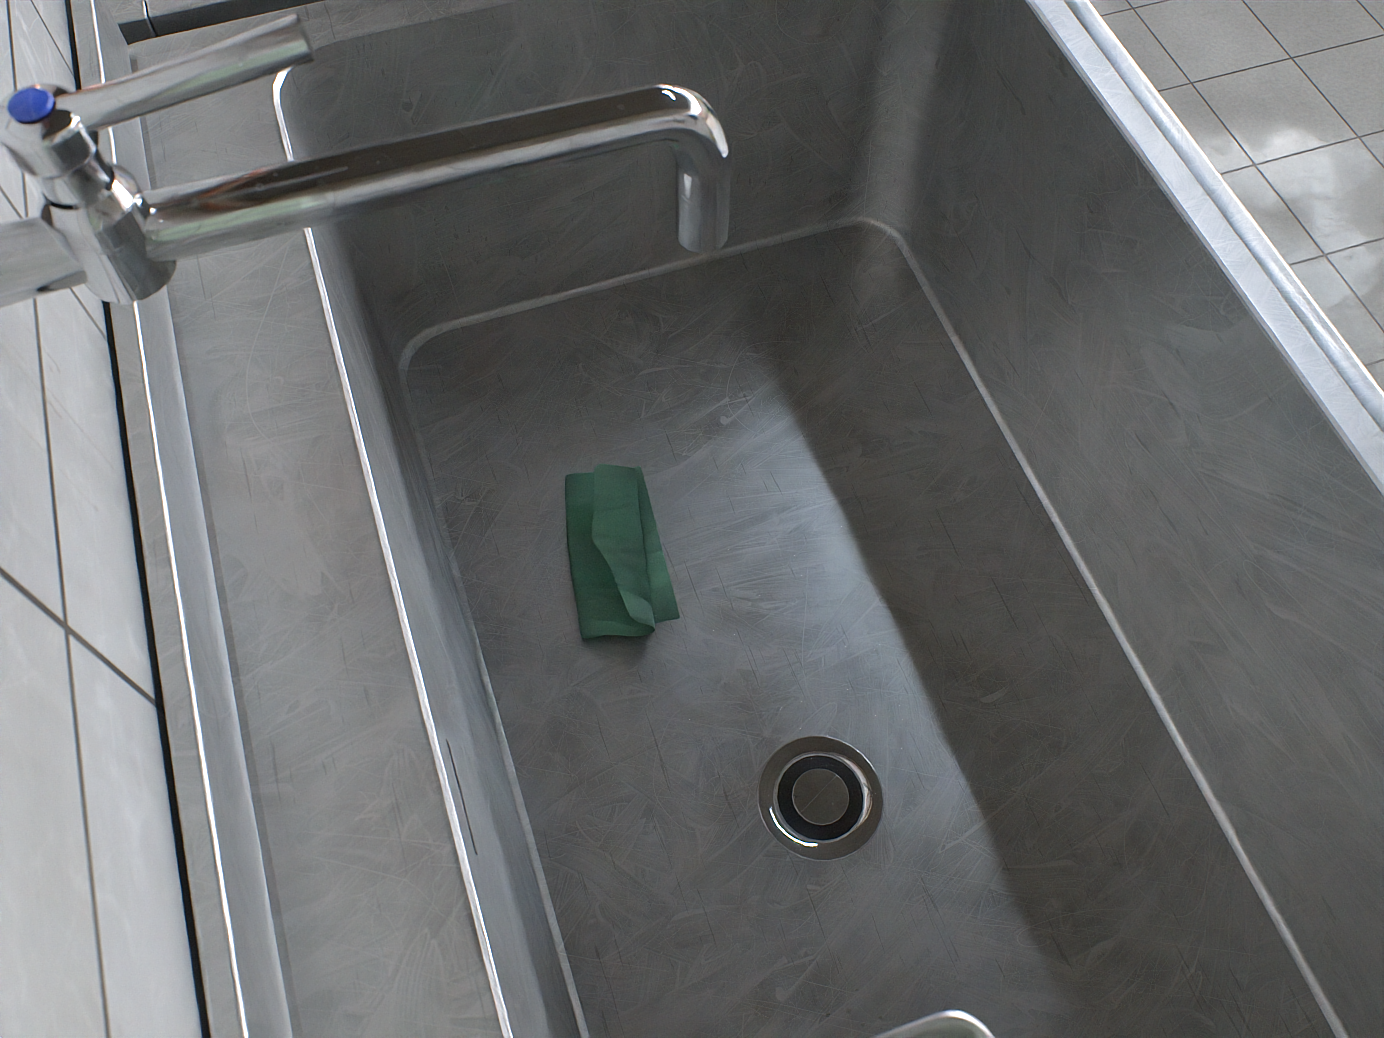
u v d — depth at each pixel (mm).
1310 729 717
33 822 350
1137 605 869
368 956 500
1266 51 2023
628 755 853
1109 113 746
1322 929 758
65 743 390
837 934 794
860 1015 770
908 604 911
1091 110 762
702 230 489
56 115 353
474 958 500
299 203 407
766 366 1018
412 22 784
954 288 1013
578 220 985
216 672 536
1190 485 768
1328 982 766
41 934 334
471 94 846
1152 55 2016
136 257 398
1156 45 2028
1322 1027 767
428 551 794
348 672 561
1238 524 732
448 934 505
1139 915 800
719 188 471
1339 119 1945
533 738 858
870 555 931
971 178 934
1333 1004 767
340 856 520
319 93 797
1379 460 621
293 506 605
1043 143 824
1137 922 798
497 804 719
